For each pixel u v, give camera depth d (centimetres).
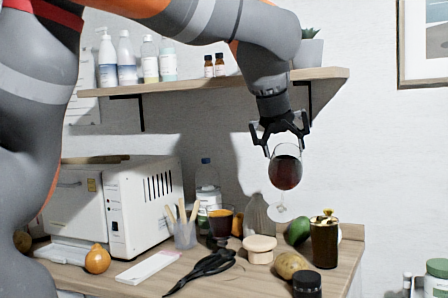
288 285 97.7
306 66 109.8
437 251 114.5
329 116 122.8
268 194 135.9
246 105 134.7
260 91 87.2
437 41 106.1
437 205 112.8
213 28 70.8
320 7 119.2
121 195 113.9
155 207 126.2
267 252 110.6
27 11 58.5
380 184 118.9
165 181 130.6
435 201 112.9
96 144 168.3
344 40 117.5
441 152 110.4
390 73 113.3
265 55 80.3
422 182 113.7
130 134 159.2
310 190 129.0
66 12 61.5
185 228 129.2
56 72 59.6
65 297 112.9
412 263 118.1
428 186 113.1
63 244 132.5
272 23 74.7
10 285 65.0
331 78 111.8
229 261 114.2
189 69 142.6
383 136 116.6
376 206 120.4
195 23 68.5
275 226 124.7
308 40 107.9
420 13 106.9
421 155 112.8
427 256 115.9
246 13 72.1
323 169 126.0
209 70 125.8
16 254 67.1
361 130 119.1
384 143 116.7
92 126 167.8
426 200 113.9
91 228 121.5
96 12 157.9
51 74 59.2
